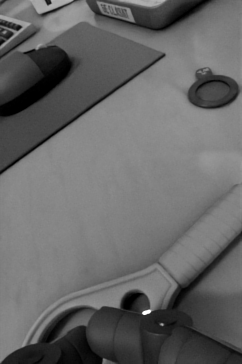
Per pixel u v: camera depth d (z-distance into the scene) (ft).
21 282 0.499
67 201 0.581
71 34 1.107
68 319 0.431
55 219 0.562
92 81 0.825
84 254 0.492
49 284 0.479
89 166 0.623
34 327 0.401
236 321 0.358
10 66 0.795
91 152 0.649
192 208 0.477
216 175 0.501
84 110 0.750
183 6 0.872
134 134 0.638
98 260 0.476
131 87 0.756
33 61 0.802
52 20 1.323
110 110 0.723
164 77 0.735
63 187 0.610
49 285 0.477
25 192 0.641
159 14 0.839
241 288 0.379
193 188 0.501
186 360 0.187
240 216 0.395
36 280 0.492
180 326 0.222
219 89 0.637
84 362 0.269
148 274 0.396
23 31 1.245
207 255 0.382
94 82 0.817
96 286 0.406
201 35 0.803
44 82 0.841
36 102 0.860
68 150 0.681
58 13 1.358
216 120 0.582
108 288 0.404
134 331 0.238
